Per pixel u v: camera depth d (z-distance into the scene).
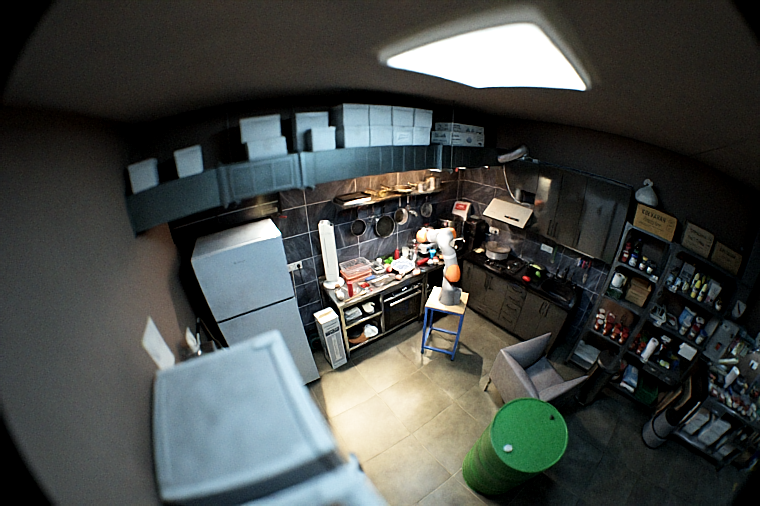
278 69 0.821
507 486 1.130
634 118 0.904
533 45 0.443
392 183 3.031
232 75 0.738
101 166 0.511
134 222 0.853
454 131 2.153
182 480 0.329
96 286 0.438
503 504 1.211
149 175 0.850
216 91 0.892
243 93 1.095
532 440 1.125
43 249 0.170
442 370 2.711
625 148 1.725
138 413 0.425
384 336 3.250
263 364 0.830
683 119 0.476
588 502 0.922
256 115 1.419
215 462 0.433
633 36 0.224
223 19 0.309
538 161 2.493
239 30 0.392
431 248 3.463
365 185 2.815
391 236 3.343
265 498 0.493
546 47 0.430
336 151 1.556
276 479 0.483
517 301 2.872
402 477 1.577
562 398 1.592
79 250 0.359
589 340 2.597
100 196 0.519
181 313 1.354
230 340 1.747
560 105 1.309
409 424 2.091
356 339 2.932
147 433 0.410
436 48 0.600
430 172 3.337
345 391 2.448
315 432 0.606
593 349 2.491
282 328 2.037
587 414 1.818
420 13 0.438
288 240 2.494
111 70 0.225
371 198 2.714
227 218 1.856
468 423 2.051
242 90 1.024
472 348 2.999
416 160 1.983
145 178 0.836
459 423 2.063
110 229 0.600
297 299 2.811
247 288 1.719
